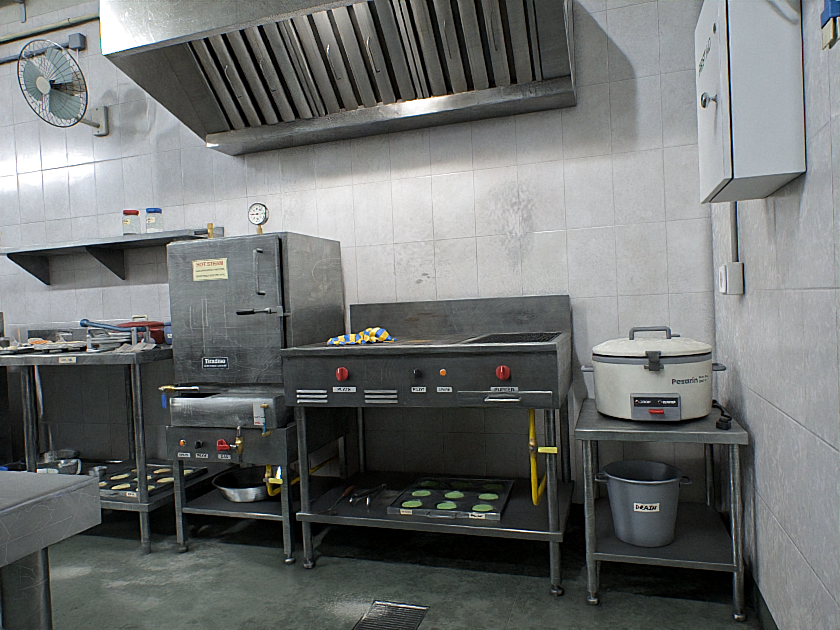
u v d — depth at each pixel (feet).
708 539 6.467
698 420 6.357
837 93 3.342
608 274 8.198
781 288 4.618
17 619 1.684
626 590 6.558
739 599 5.834
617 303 8.175
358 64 8.092
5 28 11.559
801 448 4.266
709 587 6.538
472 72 7.867
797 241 4.171
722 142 4.071
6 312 11.840
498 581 6.908
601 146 8.163
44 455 10.852
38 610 1.715
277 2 6.718
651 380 6.201
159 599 6.859
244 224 10.016
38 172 11.431
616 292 8.174
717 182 4.316
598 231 8.218
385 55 8.054
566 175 8.325
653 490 6.215
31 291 11.606
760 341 5.360
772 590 5.278
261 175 9.876
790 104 3.926
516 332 8.462
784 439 4.700
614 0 8.039
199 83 8.807
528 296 8.387
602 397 6.650
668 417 6.070
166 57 8.609
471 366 6.604
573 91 7.643
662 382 6.172
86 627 6.313
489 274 8.725
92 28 10.882
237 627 6.170
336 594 6.779
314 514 7.234
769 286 4.974
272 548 8.175
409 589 6.816
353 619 6.220
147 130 10.578
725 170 4.066
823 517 3.854
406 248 9.118
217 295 7.977
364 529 8.711
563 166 8.333
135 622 6.369
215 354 8.024
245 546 8.289
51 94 9.831
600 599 6.391
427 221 8.995
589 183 8.232
